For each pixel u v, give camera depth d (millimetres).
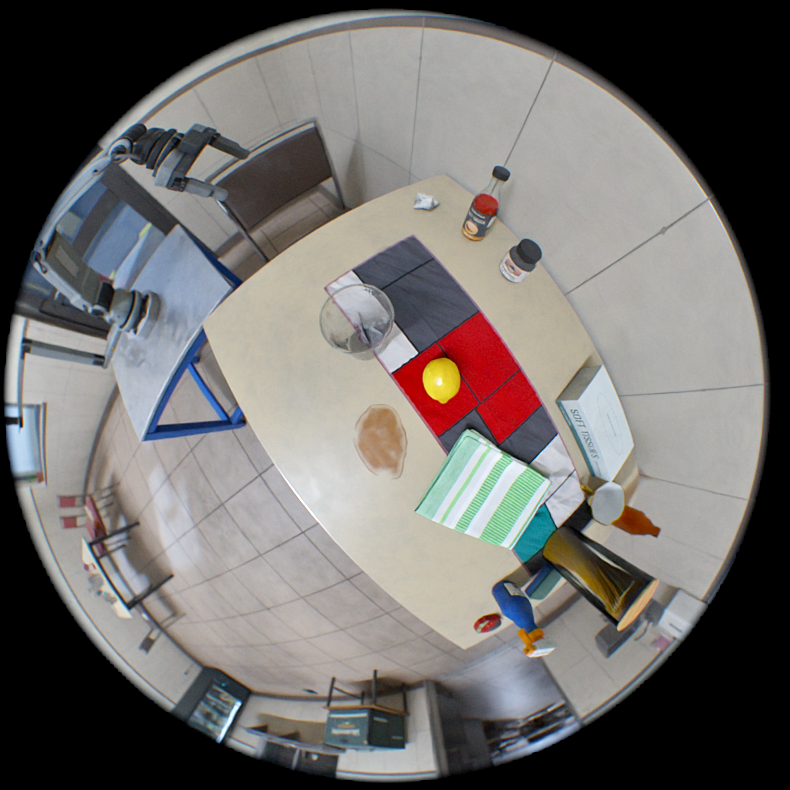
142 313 419
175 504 1124
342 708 619
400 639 1081
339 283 414
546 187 262
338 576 1111
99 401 951
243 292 416
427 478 399
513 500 383
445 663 1057
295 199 1173
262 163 375
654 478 338
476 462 388
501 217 427
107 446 1138
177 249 488
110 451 1136
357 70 190
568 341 410
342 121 468
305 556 1117
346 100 346
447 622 382
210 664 994
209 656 1012
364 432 402
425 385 369
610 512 331
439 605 385
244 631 1069
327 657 1064
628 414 397
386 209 424
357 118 419
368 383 407
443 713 632
